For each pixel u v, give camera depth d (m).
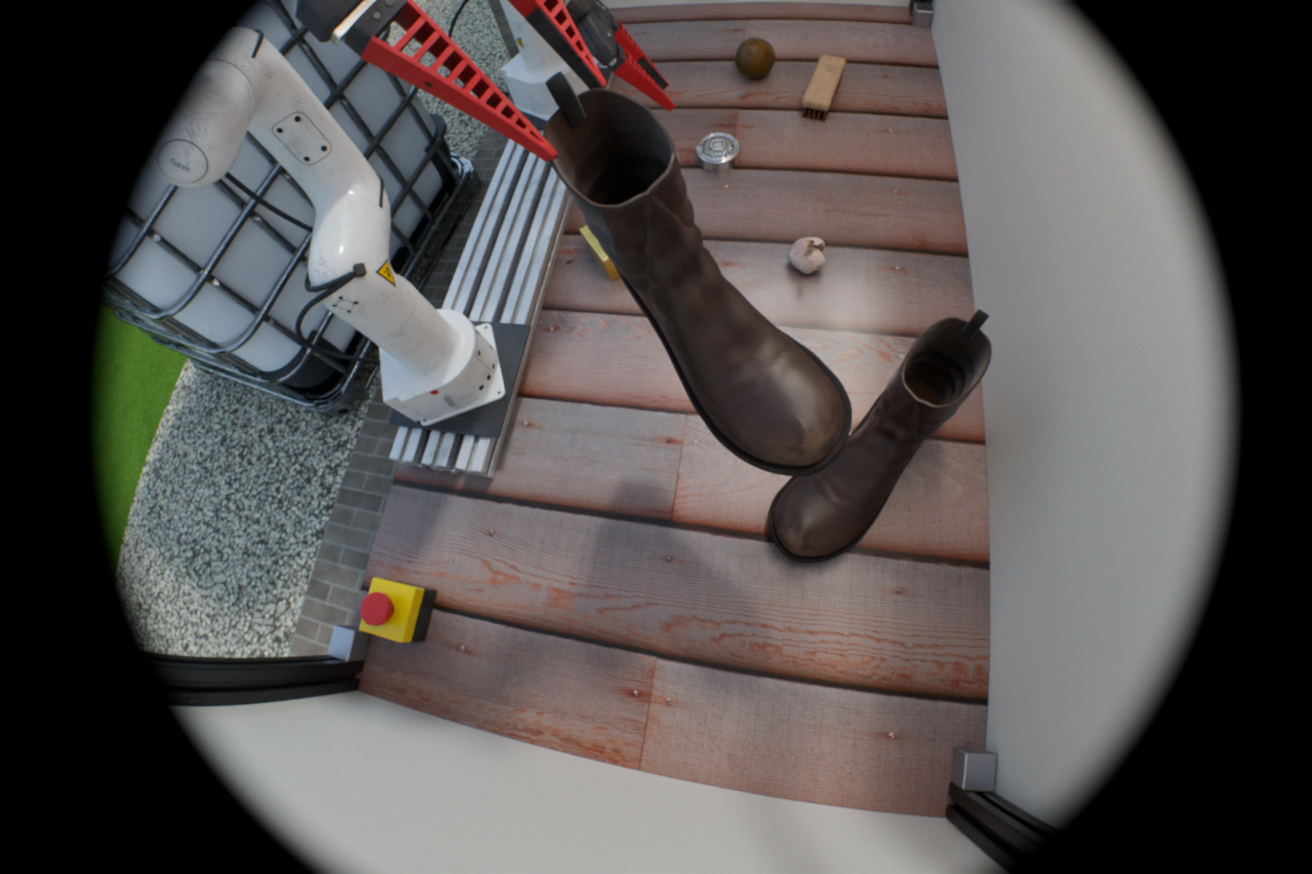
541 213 0.827
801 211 0.807
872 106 0.879
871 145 0.843
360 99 1.494
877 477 0.557
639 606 0.617
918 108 0.864
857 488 0.568
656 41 1.035
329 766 0.377
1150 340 0.339
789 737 0.541
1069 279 0.461
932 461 0.633
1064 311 0.468
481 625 0.633
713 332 0.384
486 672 0.610
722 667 0.579
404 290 0.537
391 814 0.329
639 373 0.737
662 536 0.645
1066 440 0.448
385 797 0.354
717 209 0.831
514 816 0.377
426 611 0.633
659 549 0.639
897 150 0.832
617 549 0.647
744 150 0.874
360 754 0.423
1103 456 0.389
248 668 0.454
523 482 0.698
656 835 0.389
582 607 0.626
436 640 0.633
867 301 0.730
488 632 0.629
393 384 0.643
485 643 0.624
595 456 0.698
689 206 0.356
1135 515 0.339
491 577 0.655
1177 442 0.301
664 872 0.329
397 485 0.723
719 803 0.482
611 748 0.561
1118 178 0.377
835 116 0.880
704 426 0.693
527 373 0.763
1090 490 0.402
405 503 0.710
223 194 1.172
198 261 1.158
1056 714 0.392
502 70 0.875
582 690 0.589
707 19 1.045
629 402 0.722
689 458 0.679
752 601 0.602
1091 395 0.414
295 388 1.762
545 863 0.314
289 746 0.389
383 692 0.615
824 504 0.578
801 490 0.594
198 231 1.135
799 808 0.492
